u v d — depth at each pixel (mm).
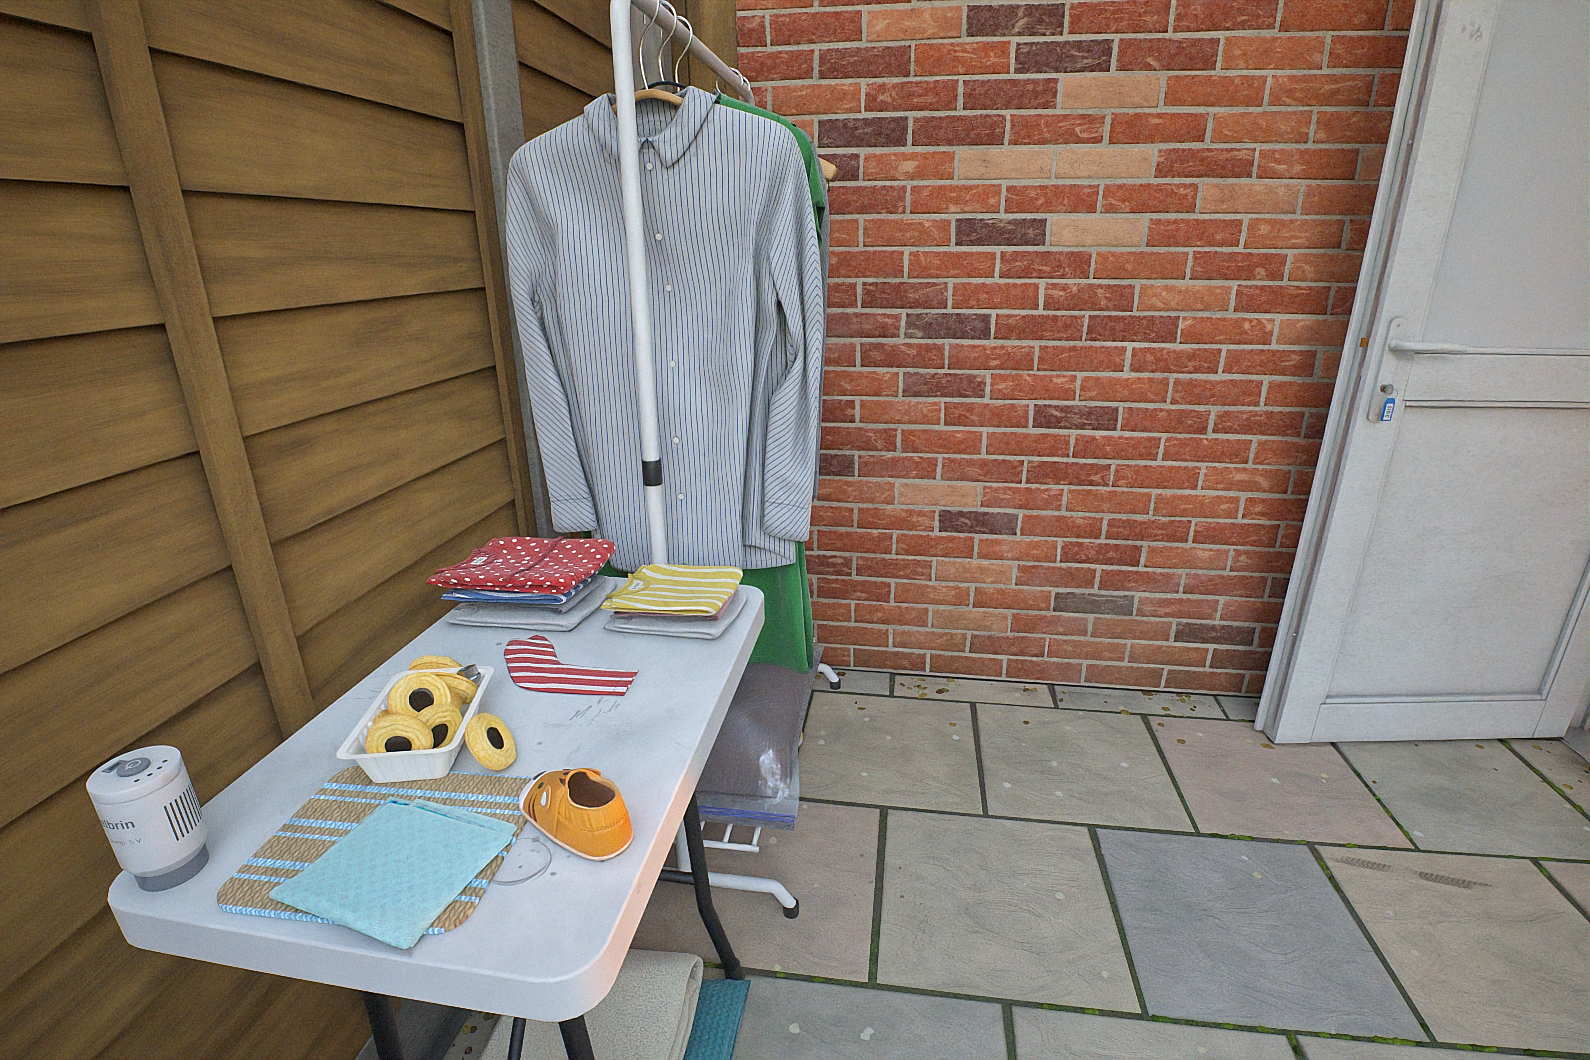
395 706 735
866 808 1719
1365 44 1561
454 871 601
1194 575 2024
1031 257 1811
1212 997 1259
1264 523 1950
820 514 2123
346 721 818
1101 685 2180
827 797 1752
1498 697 1852
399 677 825
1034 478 1996
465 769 742
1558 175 1447
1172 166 1699
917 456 2025
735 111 1046
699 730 803
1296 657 1813
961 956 1349
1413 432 1633
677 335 1191
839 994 1280
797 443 1195
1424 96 1398
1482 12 1332
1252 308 1775
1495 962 1301
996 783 1792
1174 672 2130
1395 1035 1183
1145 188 1723
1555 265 1507
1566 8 1344
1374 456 1632
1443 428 1629
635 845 647
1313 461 1875
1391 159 1472
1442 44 1353
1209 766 1839
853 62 1723
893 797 1750
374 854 617
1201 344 1824
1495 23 1341
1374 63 1570
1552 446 1640
